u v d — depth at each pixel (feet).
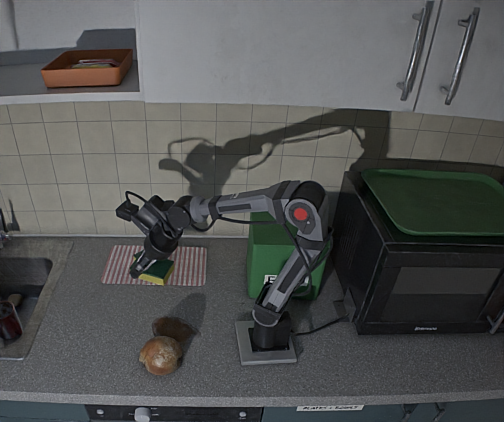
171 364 3.078
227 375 3.146
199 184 4.132
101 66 2.830
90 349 3.307
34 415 3.427
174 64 2.409
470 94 2.494
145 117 3.675
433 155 3.905
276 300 2.901
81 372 3.130
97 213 4.345
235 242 4.481
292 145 3.861
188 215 2.795
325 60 2.391
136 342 3.378
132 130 3.754
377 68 2.413
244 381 3.106
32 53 3.250
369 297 3.179
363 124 3.716
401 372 3.178
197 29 2.279
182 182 4.116
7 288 4.454
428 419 3.527
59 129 3.729
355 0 2.162
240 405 3.066
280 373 3.167
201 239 4.511
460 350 3.349
